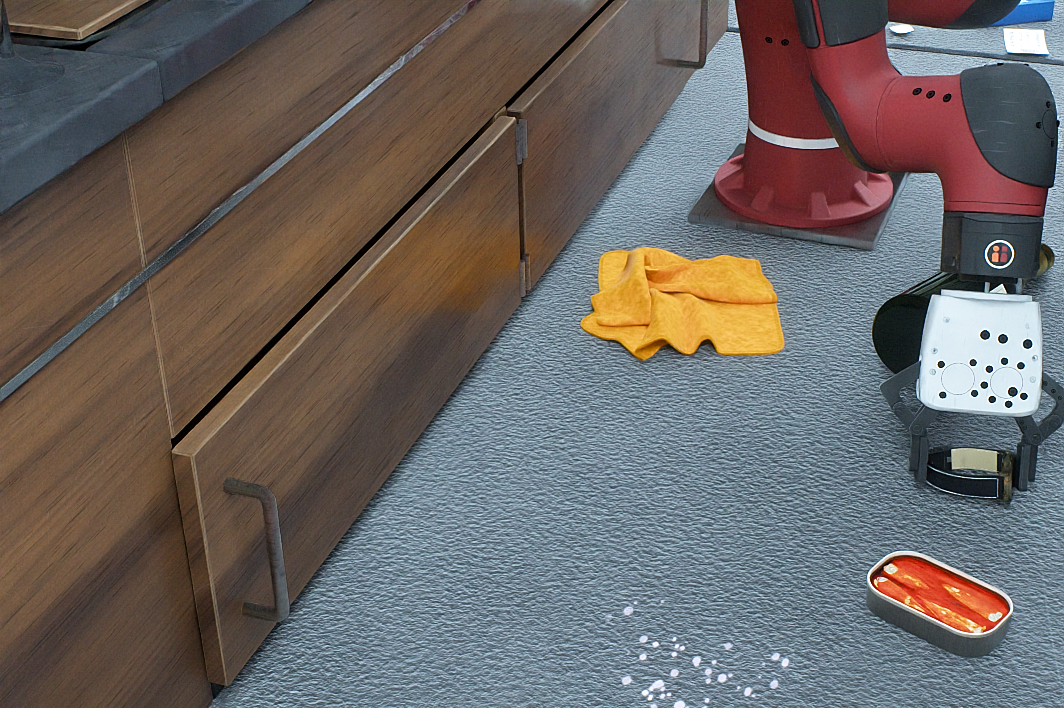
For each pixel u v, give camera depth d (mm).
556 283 1752
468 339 1531
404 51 1332
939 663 1218
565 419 1519
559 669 1221
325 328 1231
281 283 1192
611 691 1199
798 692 1194
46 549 961
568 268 1781
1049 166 1339
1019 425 1390
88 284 958
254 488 1110
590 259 1799
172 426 1077
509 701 1193
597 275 1766
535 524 1379
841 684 1201
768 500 1402
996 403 1363
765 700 1188
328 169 1235
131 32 995
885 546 1343
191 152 1043
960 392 1366
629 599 1291
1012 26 2423
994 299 1343
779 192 1851
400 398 1395
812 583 1303
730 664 1222
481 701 1193
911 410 1520
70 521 980
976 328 1358
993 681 1200
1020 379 1358
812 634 1250
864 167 1447
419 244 1380
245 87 1095
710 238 1837
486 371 1597
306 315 1229
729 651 1235
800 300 1708
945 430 1490
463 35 1448
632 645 1243
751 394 1550
